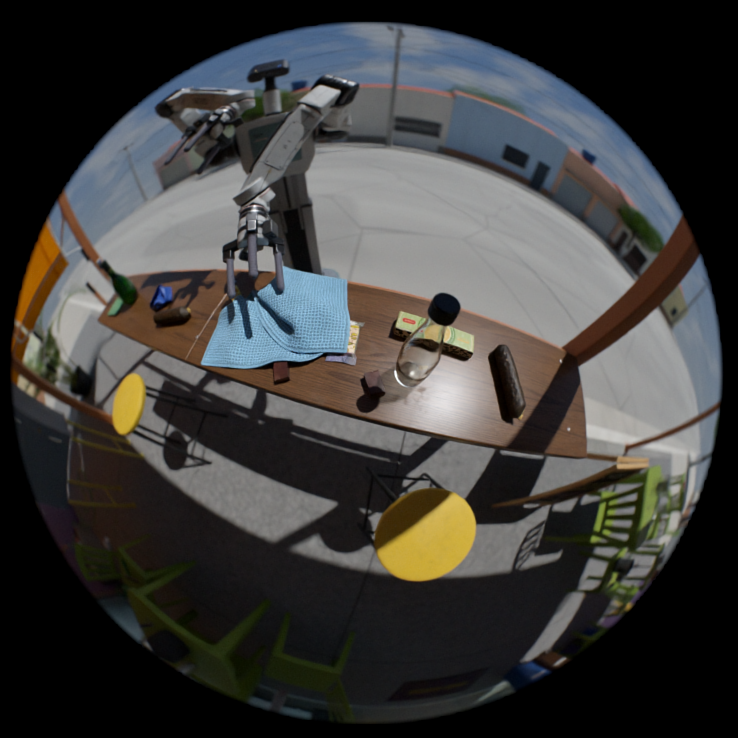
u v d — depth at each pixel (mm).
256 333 420
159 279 538
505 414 374
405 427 361
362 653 540
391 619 723
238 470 1122
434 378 401
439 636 608
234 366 388
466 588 814
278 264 399
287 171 548
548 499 804
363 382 392
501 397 389
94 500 637
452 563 428
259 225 323
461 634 590
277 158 270
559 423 365
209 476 1078
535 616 516
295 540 969
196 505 974
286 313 403
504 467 1183
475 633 572
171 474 1033
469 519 489
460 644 526
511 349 440
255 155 434
